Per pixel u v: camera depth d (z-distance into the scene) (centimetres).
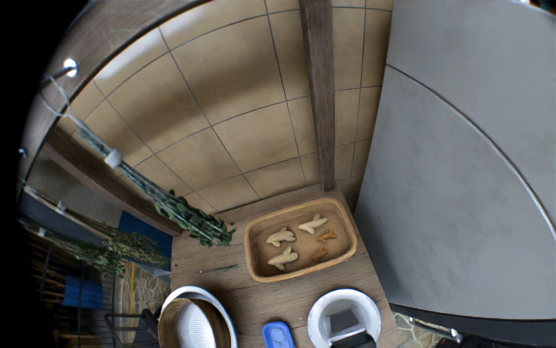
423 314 41.3
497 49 8.2
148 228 47.2
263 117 37.7
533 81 6.3
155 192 12.5
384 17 22.3
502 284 15.1
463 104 16.5
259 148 45.3
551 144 6.9
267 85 31.1
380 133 42.4
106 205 29.4
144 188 11.0
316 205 55.4
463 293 24.1
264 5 17.0
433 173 28.0
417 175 33.1
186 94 25.3
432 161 27.3
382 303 41.9
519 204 12.3
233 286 46.9
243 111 34.4
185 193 48.4
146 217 40.5
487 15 6.5
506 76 9.0
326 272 48.3
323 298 42.7
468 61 12.5
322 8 16.3
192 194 50.2
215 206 60.1
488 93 12.2
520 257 12.4
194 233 19.9
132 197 35.3
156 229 51.6
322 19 17.9
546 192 8.5
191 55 19.6
